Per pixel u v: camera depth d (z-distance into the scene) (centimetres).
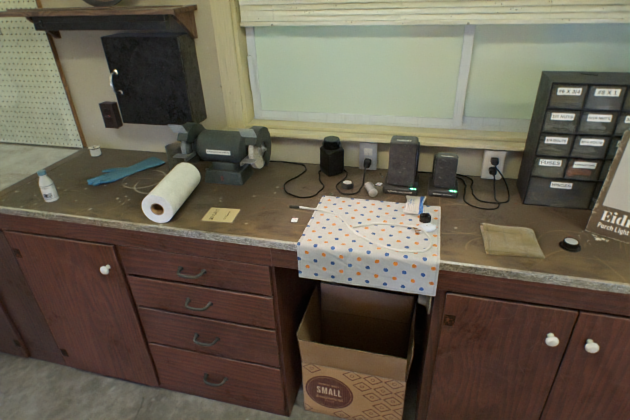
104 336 182.0
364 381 162.2
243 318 152.7
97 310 173.9
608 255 118.7
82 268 162.8
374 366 154.9
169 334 169.1
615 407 128.2
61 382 198.5
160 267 150.9
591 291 111.1
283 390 169.7
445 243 126.6
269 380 166.8
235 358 167.4
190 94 169.9
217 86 176.2
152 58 164.0
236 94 173.7
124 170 179.4
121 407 185.8
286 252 131.9
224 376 173.4
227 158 161.8
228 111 178.5
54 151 206.0
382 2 147.0
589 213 138.4
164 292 157.1
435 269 119.6
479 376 136.5
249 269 139.9
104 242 152.1
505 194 151.7
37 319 192.7
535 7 136.0
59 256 162.9
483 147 155.2
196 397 188.8
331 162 165.9
